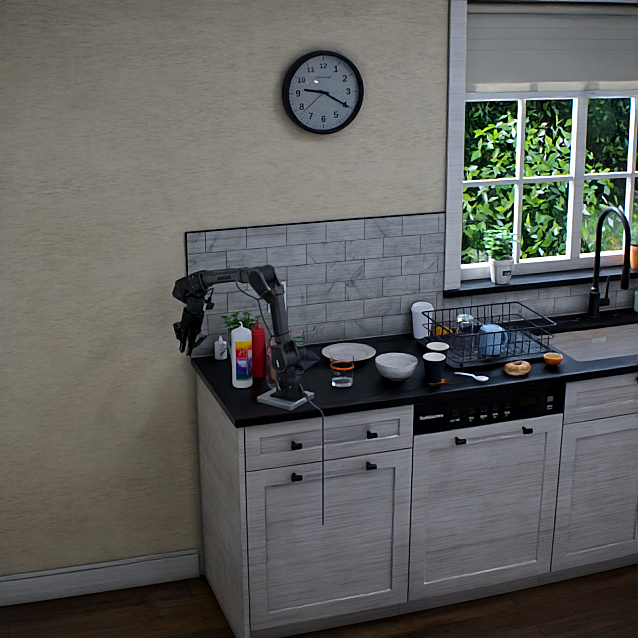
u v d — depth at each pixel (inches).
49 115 149.64
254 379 157.14
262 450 147.23
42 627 161.69
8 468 161.82
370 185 167.44
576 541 168.76
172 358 165.21
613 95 178.95
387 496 155.44
